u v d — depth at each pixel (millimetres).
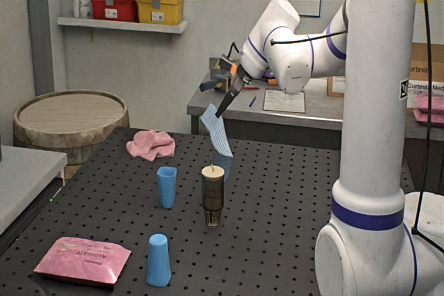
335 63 1527
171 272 1540
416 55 2995
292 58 1469
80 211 1811
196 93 2911
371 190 1105
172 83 3401
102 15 3175
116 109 2749
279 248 1656
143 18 3134
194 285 1492
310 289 1491
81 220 1763
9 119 3048
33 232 1696
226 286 1492
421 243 1177
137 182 1996
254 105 2775
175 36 3314
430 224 1173
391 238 1124
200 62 3329
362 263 1128
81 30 3418
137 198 1895
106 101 2846
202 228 1741
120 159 2158
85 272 1456
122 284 1488
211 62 3277
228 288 1485
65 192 1918
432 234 1169
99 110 2731
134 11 3213
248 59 1633
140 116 3504
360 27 1050
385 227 1110
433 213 1212
